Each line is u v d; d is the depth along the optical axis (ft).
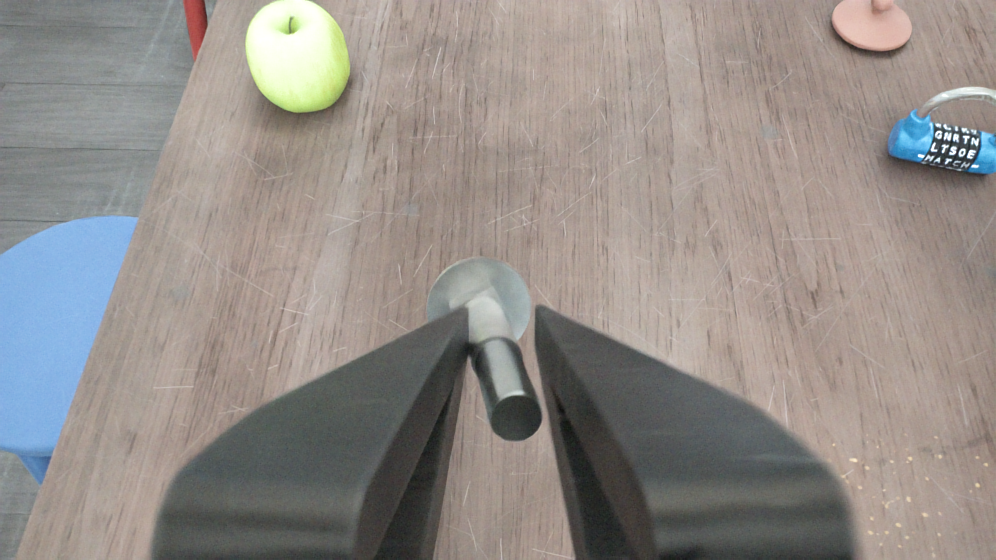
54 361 2.614
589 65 1.989
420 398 0.322
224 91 1.956
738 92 1.930
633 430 0.276
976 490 1.393
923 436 1.448
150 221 1.740
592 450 0.315
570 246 1.688
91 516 1.389
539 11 2.103
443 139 1.860
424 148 1.845
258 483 0.237
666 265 1.659
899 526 1.359
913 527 1.360
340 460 0.254
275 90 1.800
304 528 0.228
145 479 1.424
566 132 1.867
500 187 1.779
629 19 2.081
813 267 1.651
